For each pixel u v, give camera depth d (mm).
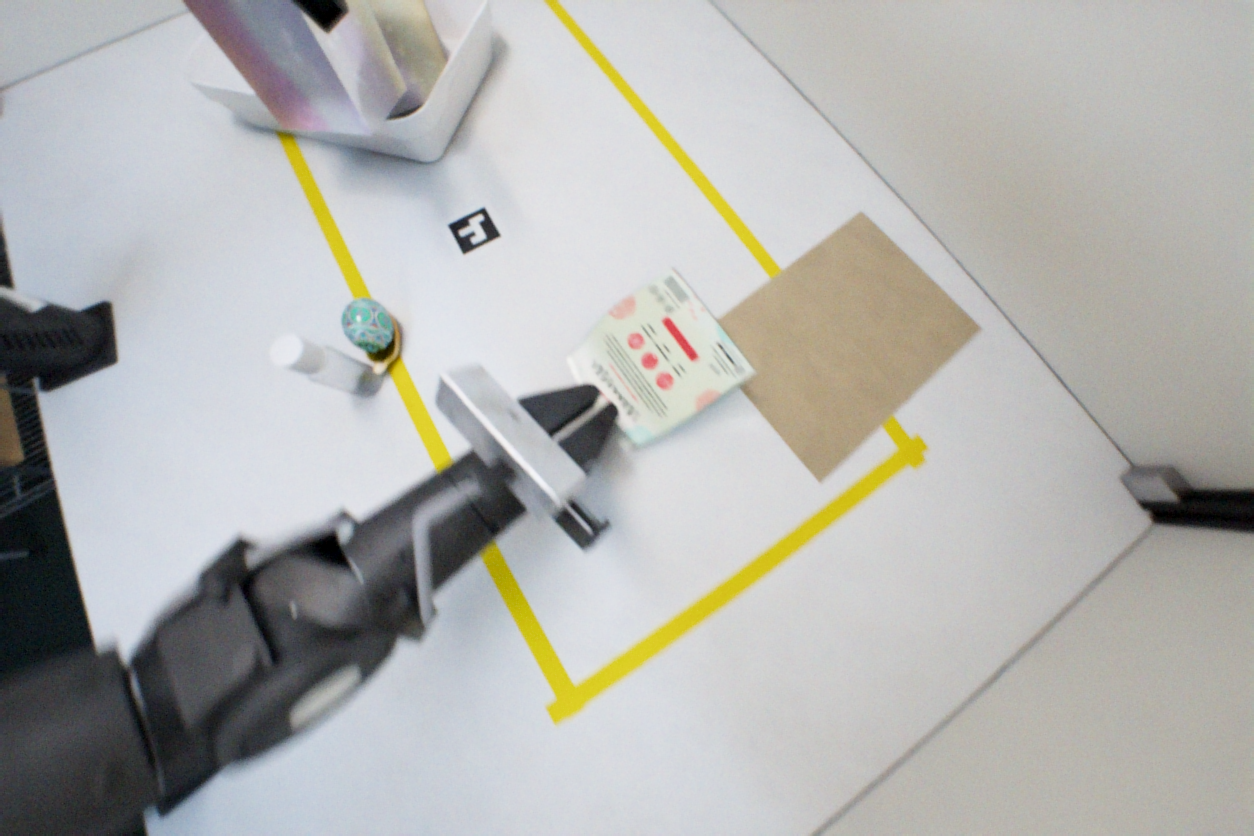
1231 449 252
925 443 313
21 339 274
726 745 260
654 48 416
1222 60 182
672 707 266
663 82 403
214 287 339
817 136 389
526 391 319
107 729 78
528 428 152
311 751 255
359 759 255
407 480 301
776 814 250
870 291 345
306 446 306
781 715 265
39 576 992
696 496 301
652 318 286
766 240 357
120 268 343
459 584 283
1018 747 224
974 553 292
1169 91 201
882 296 344
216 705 92
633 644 275
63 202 361
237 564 114
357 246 350
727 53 416
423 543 114
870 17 308
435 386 319
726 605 282
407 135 328
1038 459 311
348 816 246
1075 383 319
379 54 296
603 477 303
